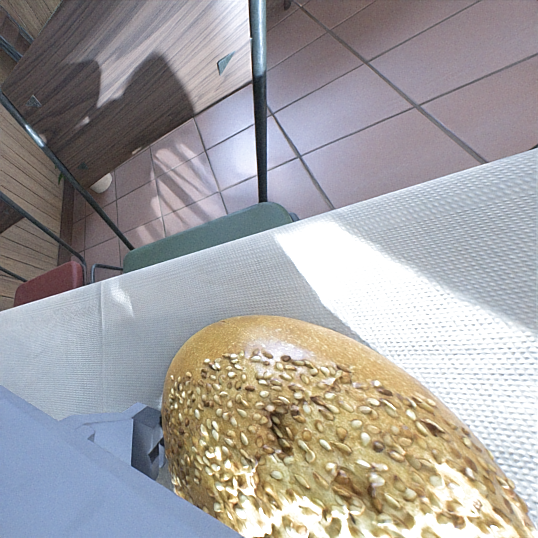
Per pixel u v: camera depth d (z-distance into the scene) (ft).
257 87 0.836
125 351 0.346
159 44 0.780
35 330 0.513
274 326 0.185
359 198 2.034
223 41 0.746
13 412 0.172
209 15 0.701
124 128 1.038
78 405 0.367
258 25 0.697
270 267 0.261
